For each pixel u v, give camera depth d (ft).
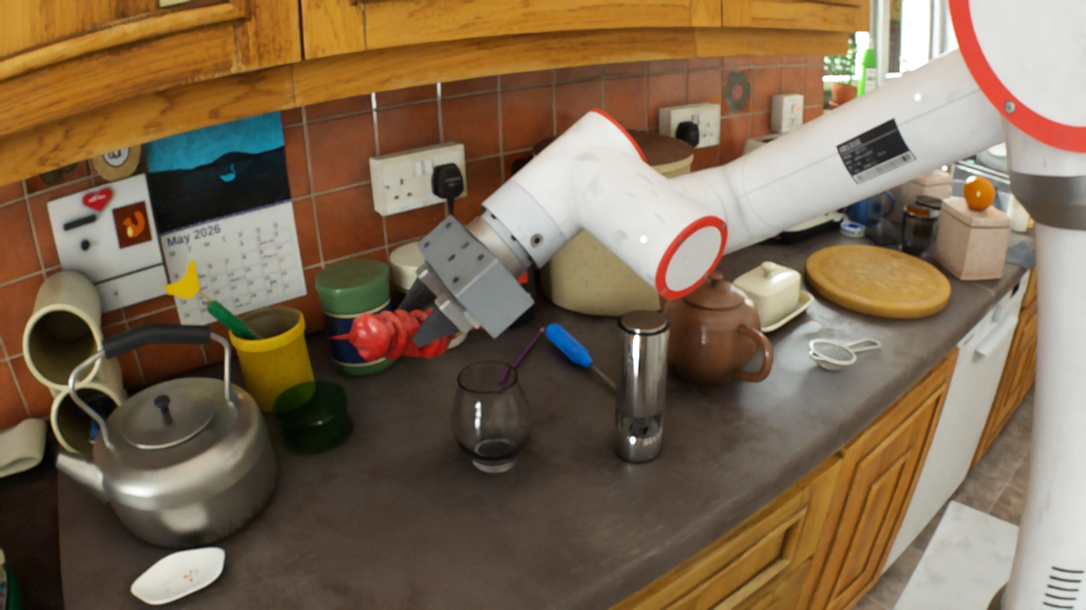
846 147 1.520
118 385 2.448
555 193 1.920
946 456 4.584
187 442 1.967
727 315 2.697
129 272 2.633
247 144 2.870
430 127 3.418
